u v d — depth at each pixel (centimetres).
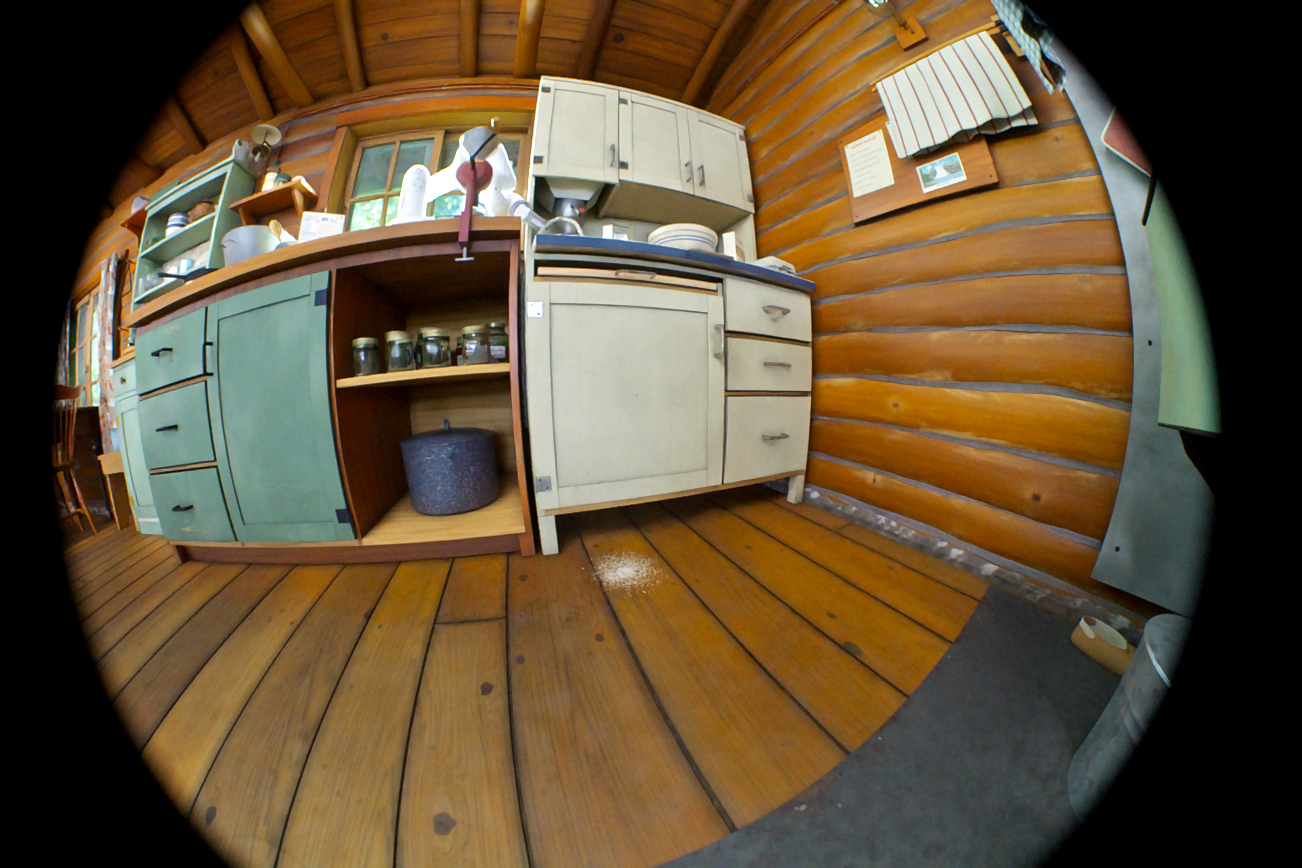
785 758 27.4
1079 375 26.7
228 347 40.4
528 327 70.9
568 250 71.1
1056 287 27.6
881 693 33.0
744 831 18.5
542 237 64.9
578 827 20.1
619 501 88.9
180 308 28.7
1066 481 31.3
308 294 48.6
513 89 95.2
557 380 76.2
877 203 66.1
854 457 94.8
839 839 14.3
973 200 39.8
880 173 60.8
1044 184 20.3
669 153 100.2
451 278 86.6
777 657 46.2
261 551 55.4
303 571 58.9
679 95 125.2
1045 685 17.1
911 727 25.0
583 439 81.1
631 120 91.4
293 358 50.4
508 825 19.1
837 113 64.9
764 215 115.4
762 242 120.6
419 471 79.8
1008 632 31.8
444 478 81.6
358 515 65.4
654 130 95.8
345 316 59.8
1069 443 30.6
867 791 18.9
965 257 47.9
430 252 60.2
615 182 96.1
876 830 13.5
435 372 67.4
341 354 59.8
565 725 35.0
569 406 78.4
